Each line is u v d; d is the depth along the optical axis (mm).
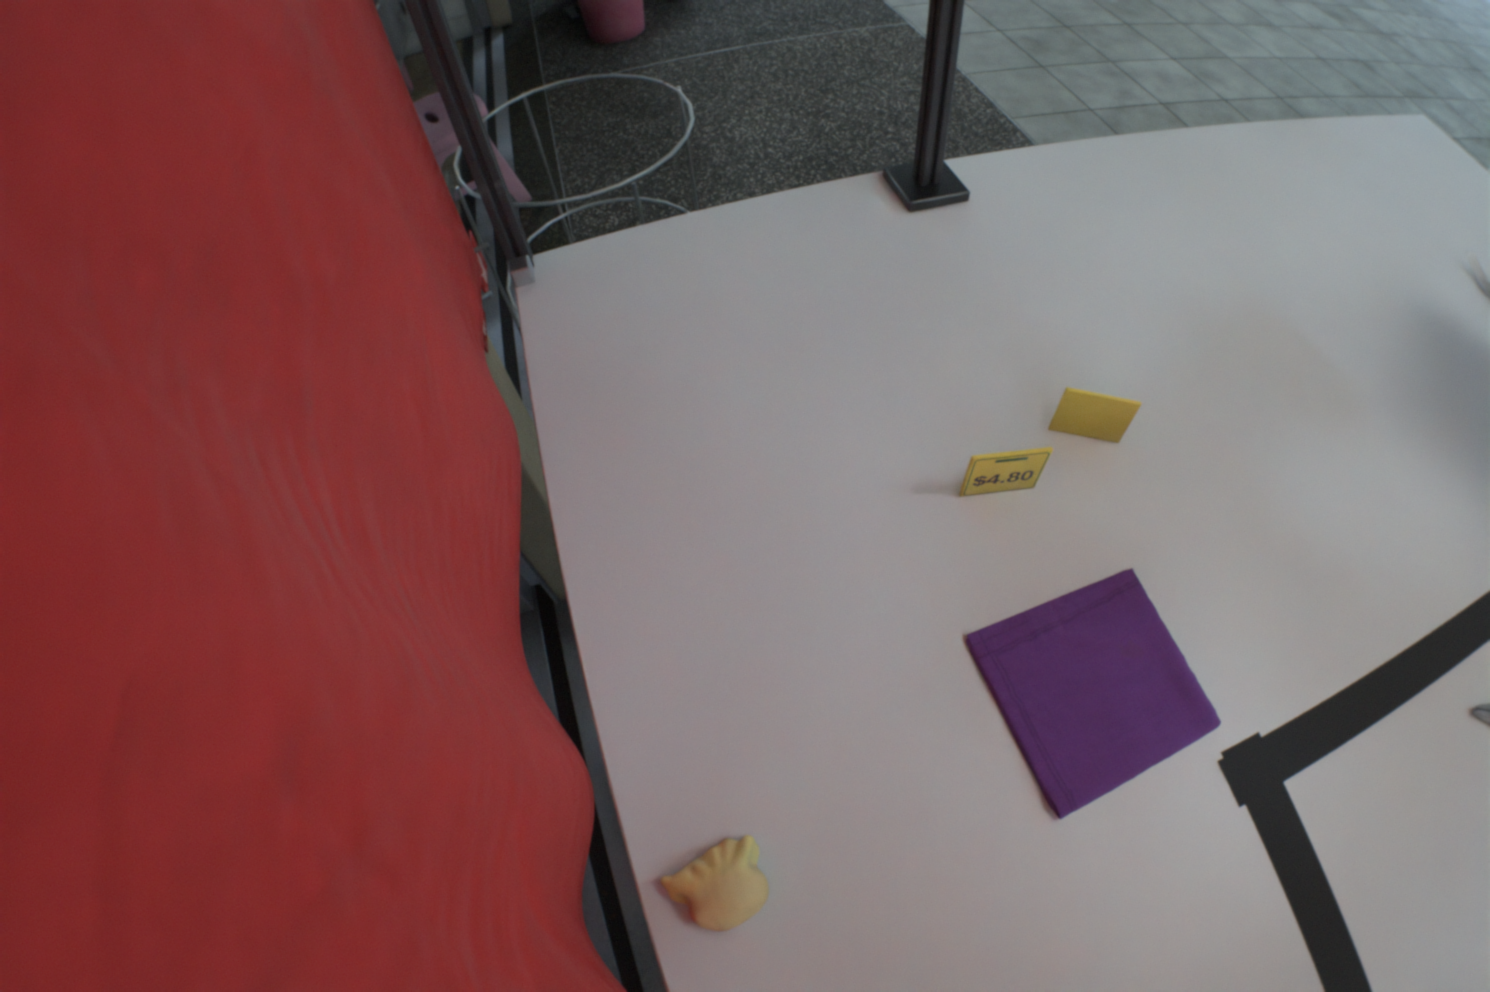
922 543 449
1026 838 356
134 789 97
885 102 2057
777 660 416
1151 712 381
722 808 374
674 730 397
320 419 238
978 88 2099
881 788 375
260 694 135
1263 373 508
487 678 307
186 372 158
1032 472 446
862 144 1937
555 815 315
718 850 353
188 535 125
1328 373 507
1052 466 473
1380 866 321
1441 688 371
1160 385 505
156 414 133
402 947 175
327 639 169
